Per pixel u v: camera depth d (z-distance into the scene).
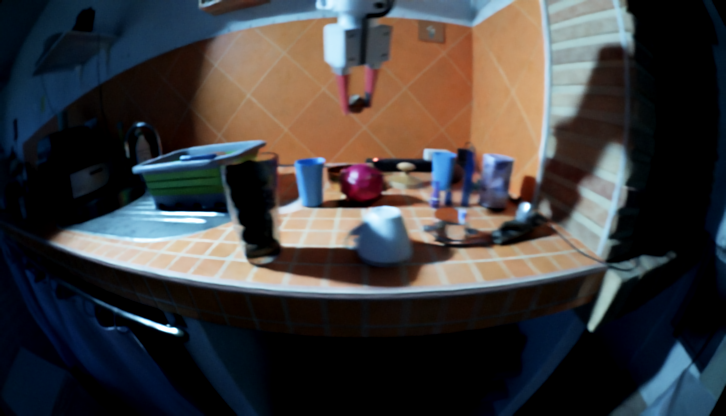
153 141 0.936
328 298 0.297
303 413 0.599
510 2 0.476
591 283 0.298
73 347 0.388
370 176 0.529
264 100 0.886
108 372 0.405
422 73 0.841
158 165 0.485
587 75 0.303
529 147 0.544
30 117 0.763
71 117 0.838
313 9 0.759
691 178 0.342
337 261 0.359
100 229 0.425
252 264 0.346
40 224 0.400
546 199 0.498
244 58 0.819
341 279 0.320
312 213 0.525
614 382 0.592
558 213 0.451
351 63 0.349
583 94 0.329
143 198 0.650
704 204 0.262
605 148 0.297
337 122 0.919
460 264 0.343
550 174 0.479
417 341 0.607
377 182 0.542
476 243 0.398
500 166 0.495
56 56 0.430
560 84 0.393
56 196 0.480
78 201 0.634
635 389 0.456
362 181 0.534
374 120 0.913
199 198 0.553
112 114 0.867
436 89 0.861
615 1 0.150
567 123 0.396
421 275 0.324
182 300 0.315
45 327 0.450
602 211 0.312
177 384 0.395
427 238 0.419
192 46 0.783
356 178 0.536
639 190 0.250
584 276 0.291
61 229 0.390
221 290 0.300
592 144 0.331
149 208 0.565
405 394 0.487
